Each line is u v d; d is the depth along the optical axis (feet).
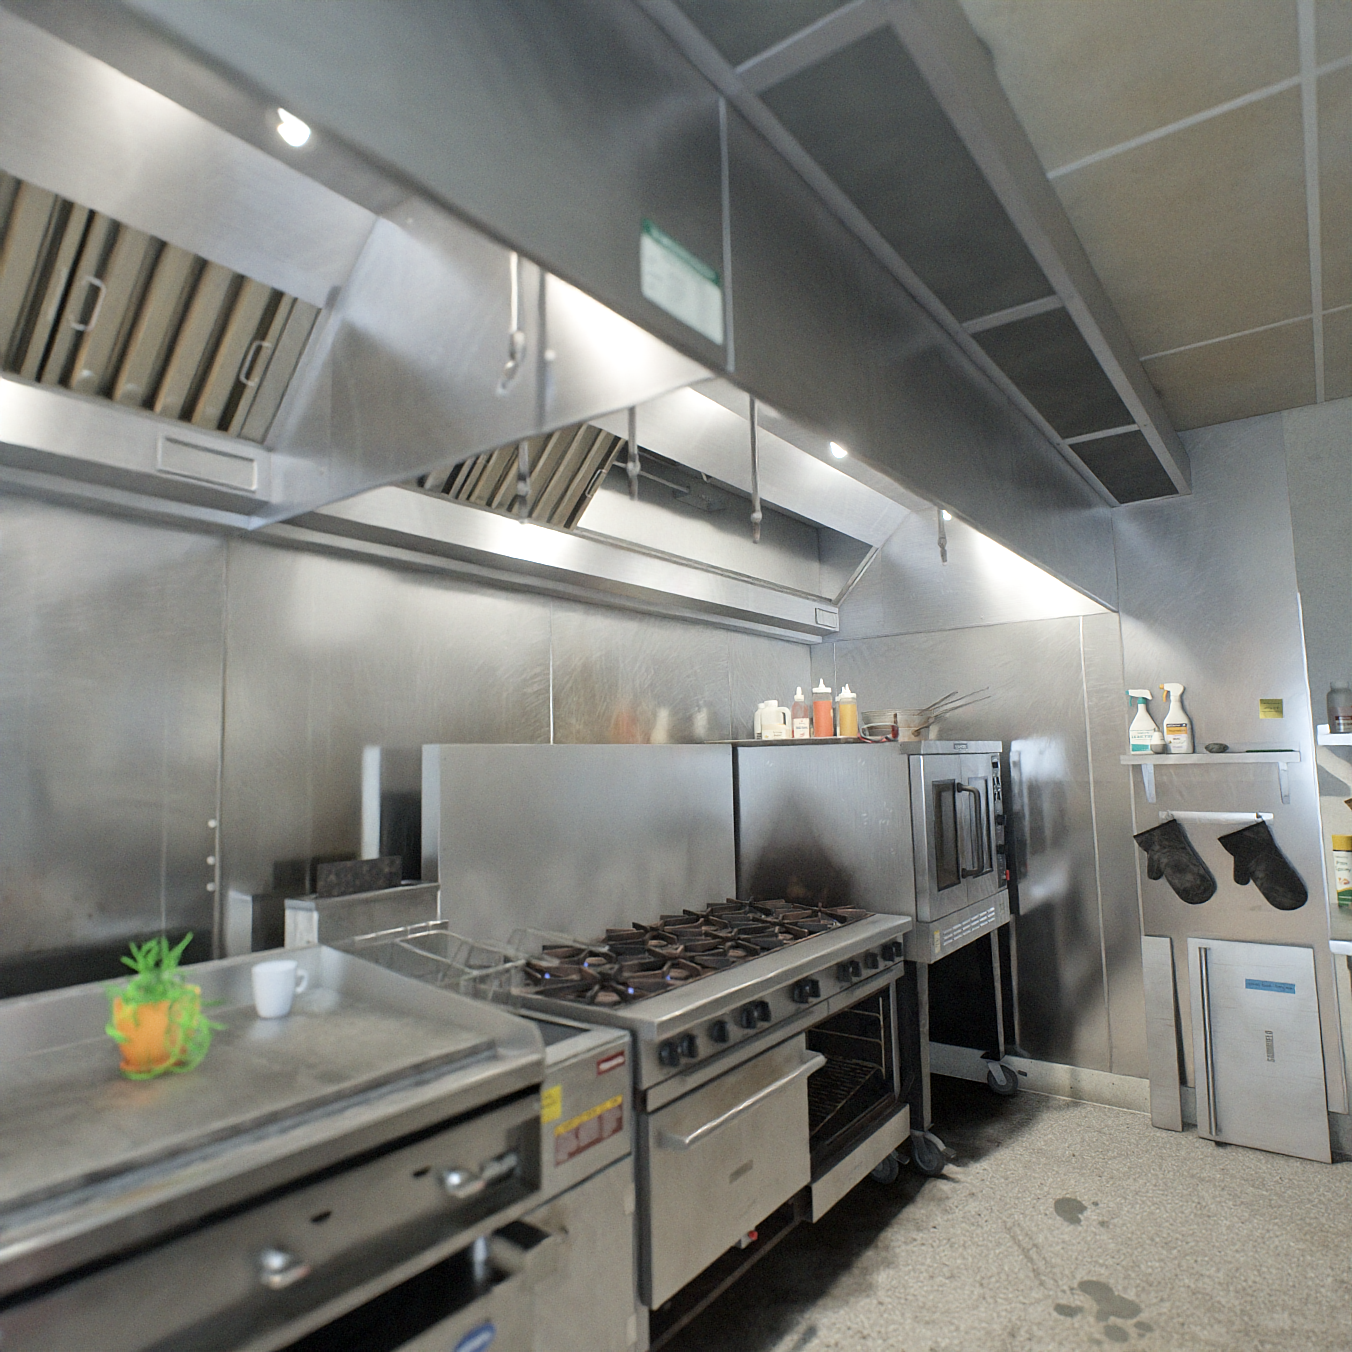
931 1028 13.720
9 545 6.063
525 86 3.390
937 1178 10.235
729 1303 7.979
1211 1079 10.978
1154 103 5.982
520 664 9.825
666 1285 6.523
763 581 13.399
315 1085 4.604
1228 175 6.754
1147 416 9.195
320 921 6.962
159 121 5.276
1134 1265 8.423
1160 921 11.972
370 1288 4.190
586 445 9.135
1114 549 12.614
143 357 6.060
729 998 7.271
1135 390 8.618
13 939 5.911
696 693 12.518
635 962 8.048
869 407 5.851
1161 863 11.786
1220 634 11.773
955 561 13.951
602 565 10.214
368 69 2.806
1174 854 11.698
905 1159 10.002
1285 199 7.067
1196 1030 11.388
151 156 5.369
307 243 6.228
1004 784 13.303
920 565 14.289
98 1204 3.675
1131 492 11.958
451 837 8.162
